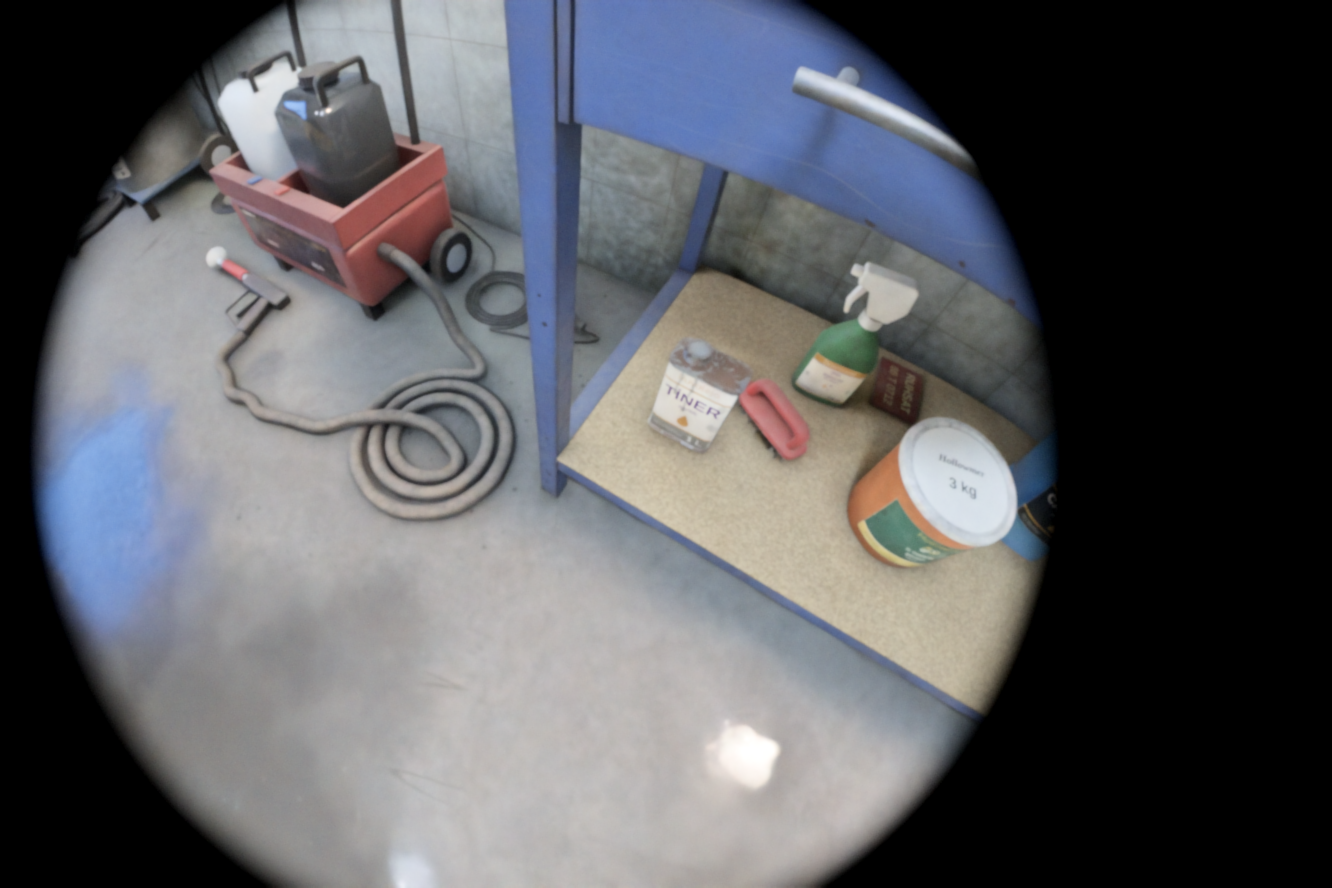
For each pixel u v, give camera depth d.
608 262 1.198
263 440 1.004
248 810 0.653
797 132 0.219
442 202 1.083
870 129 0.195
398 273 1.085
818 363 0.734
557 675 0.762
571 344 0.548
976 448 0.562
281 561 0.868
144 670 0.761
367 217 0.922
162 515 0.919
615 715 0.729
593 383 0.836
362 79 0.793
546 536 0.881
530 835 0.646
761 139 0.233
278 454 0.985
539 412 0.665
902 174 0.201
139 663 0.766
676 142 0.264
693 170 0.872
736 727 0.711
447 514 0.885
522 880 0.614
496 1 0.798
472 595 0.831
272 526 0.904
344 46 1.090
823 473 0.734
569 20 0.238
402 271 1.092
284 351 1.131
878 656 0.606
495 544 0.876
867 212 0.227
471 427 1.005
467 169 1.227
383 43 1.023
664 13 0.208
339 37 1.071
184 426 1.031
